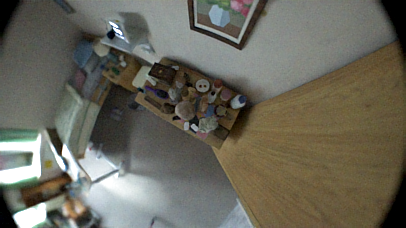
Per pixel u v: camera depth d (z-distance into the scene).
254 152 0.466
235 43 0.361
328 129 0.157
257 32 0.273
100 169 1.484
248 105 0.895
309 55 0.213
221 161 0.825
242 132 0.743
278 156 0.304
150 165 1.515
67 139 0.912
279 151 0.311
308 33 0.161
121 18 0.466
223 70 0.617
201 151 1.545
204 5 0.258
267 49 0.312
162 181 1.483
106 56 1.132
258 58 0.380
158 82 0.778
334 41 0.115
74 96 0.989
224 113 0.721
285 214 0.150
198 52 0.566
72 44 0.862
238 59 0.457
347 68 0.116
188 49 0.580
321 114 0.194
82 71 1.107
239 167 0.518
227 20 0.283
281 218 0.151
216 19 0.298
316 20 0.115
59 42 0.621
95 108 1.162
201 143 1.560
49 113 0.856
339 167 0.094
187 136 1.573
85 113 1.055
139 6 0.340
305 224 0.090
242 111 0.993
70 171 0.736
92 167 1.483
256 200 0.272
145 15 0.400
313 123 0.214
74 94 0.980
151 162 1.521
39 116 0.648
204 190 1.464
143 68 1.180
